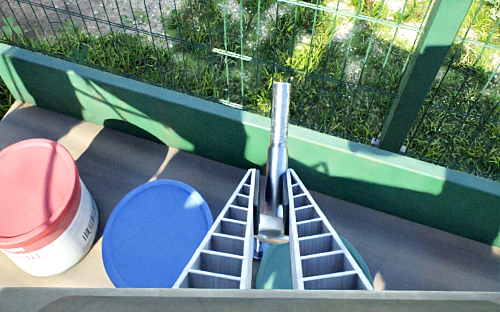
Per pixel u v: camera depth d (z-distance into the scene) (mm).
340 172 406
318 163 407
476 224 396
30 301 74
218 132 424
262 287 311
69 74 435
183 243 330
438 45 887
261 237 171
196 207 348
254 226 155
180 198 352
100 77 429
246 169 460
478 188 359
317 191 445
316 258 118
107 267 318
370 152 379
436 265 404
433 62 923
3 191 355
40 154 376
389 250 412
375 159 375
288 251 327
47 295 75
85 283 393
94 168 463
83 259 406
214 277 111
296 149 402
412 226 427
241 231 138
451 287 393
